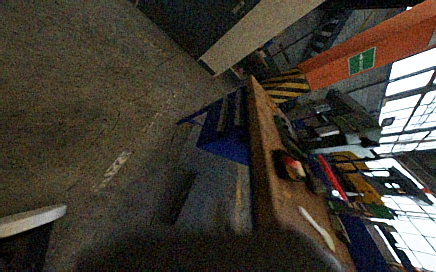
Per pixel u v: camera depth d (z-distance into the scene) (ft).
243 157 2.287
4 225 1.101
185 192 2.384
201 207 2.376
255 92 1.764
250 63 15.431
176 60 5.444
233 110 1.984
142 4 4.946
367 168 19.888
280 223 0.662
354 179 18.835
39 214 1.259
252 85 1.910
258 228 0.202
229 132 1.646
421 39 3.524
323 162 1.397
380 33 3.774
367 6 6.497
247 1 4.620
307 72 4.741
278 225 0.639
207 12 4.998
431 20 3.162
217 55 6.513
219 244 0.171
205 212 2.388
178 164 2.684
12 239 1.103
